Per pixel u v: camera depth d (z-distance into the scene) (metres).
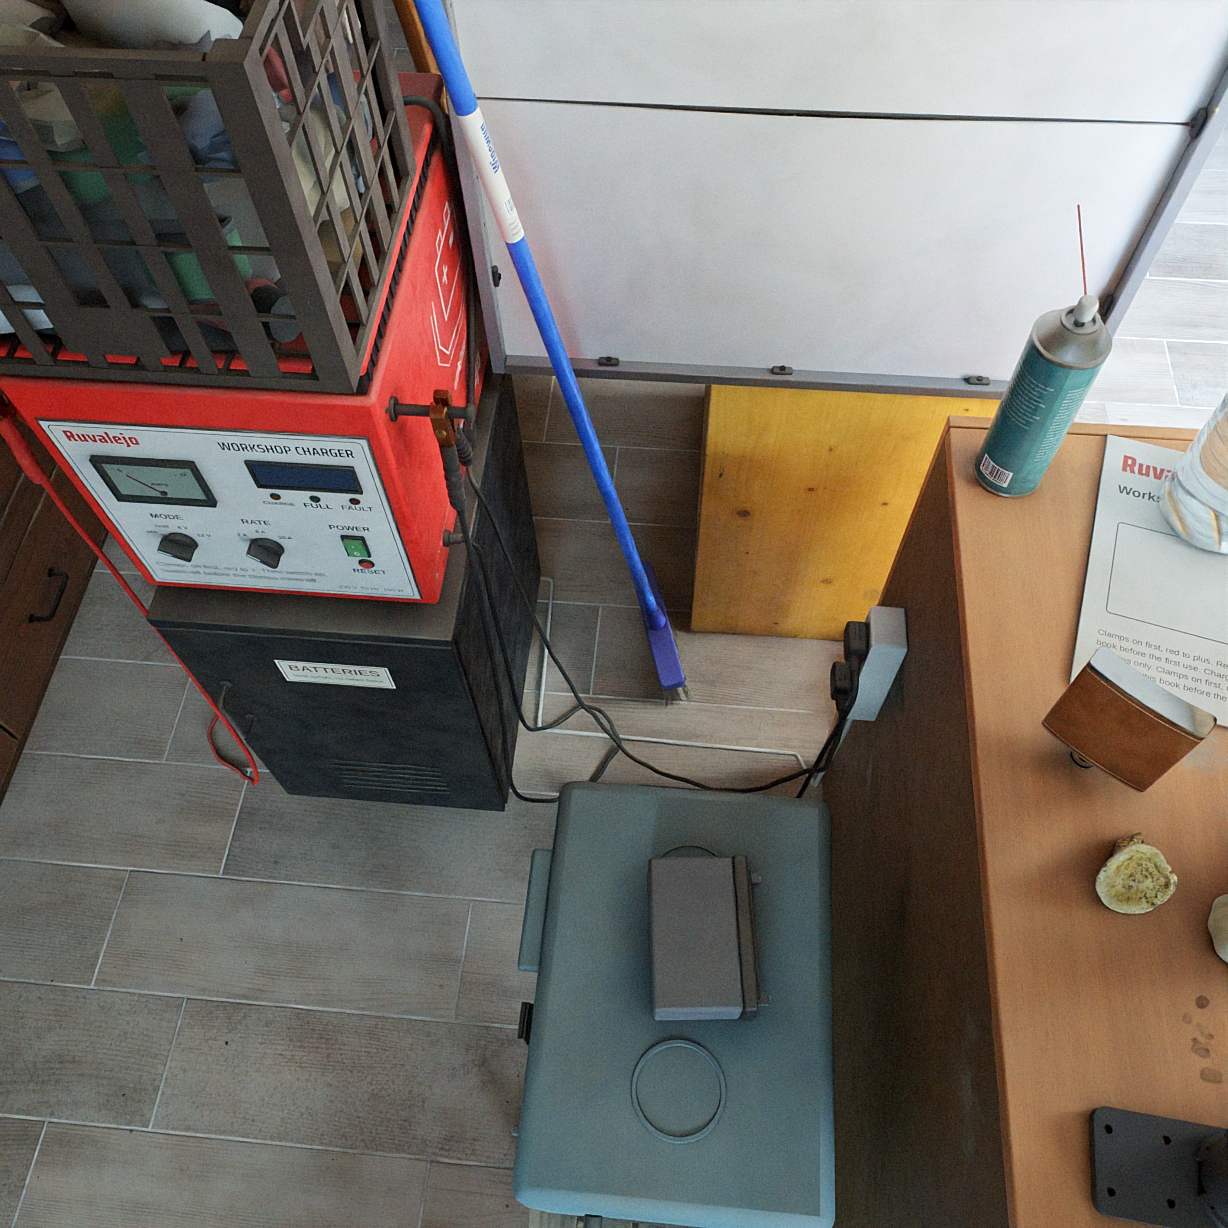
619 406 2.353
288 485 1.115
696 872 1.077
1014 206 1.167
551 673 2.026
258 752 1.694
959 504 1.052
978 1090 0.852
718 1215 0.974
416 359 1.130
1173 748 0.812
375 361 1.005
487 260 1.280
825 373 1.412
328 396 0.998
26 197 0.821
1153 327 2.434
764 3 1.003
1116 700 0.817
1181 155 1.099
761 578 1.879
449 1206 1.585
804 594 1.911
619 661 2.036
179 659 1.528
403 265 1.083
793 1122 1.008
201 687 1.598
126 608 2.120
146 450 1.086
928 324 1.327
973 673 0.959
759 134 1.112
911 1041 1.083
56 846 1.877
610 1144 1.002
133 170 0.751
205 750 1.963
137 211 0.783
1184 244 2.566
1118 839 0.880
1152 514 1.036
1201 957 0.832
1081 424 1.098
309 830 1.882
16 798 1.924
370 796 1.827
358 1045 1.701
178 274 0.850
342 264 0.895
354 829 1.881
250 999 1.740
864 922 1.375
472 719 1.504
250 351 0.901
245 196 0.839
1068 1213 0.747
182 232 0.842
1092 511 1.045
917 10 0.995
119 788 1.929
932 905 1.036
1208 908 0.850
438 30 0.949
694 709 1.982
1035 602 0.995
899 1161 1.099
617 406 2.353
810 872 1.127
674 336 1.385
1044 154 1.108
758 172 1.155
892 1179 1.125
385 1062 1.687
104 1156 1.629
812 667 2.020
